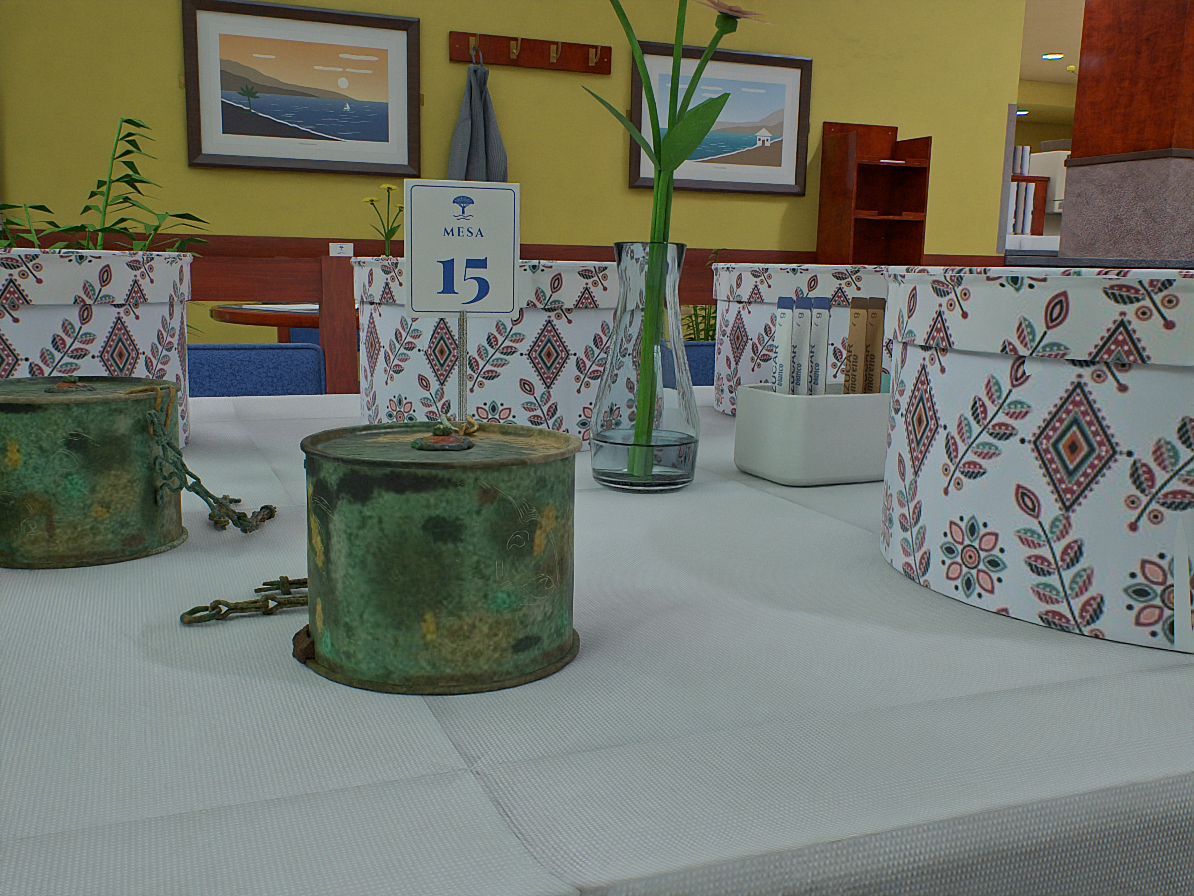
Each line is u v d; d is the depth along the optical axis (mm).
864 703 339
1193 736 315
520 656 348
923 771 291
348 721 318
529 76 4149
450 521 332
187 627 396
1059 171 8852
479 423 413
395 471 330
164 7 3675
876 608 434
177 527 511
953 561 445
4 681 343
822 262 4669
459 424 414
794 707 334
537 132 4193
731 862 229
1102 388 392
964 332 428
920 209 4612
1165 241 5866
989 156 4954
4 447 460
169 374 734
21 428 458
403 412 790
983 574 432
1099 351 388
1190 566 385
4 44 3530
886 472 510
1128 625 397
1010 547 422
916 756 301
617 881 221
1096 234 6249
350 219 3995
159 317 719
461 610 337
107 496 472
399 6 3942
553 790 278
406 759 294
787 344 678
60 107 3612
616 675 357
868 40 4643
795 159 4597
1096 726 324
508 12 4084
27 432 458
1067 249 6444
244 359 1237
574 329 764
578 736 311
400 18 3925
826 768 293
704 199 4486
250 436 818
